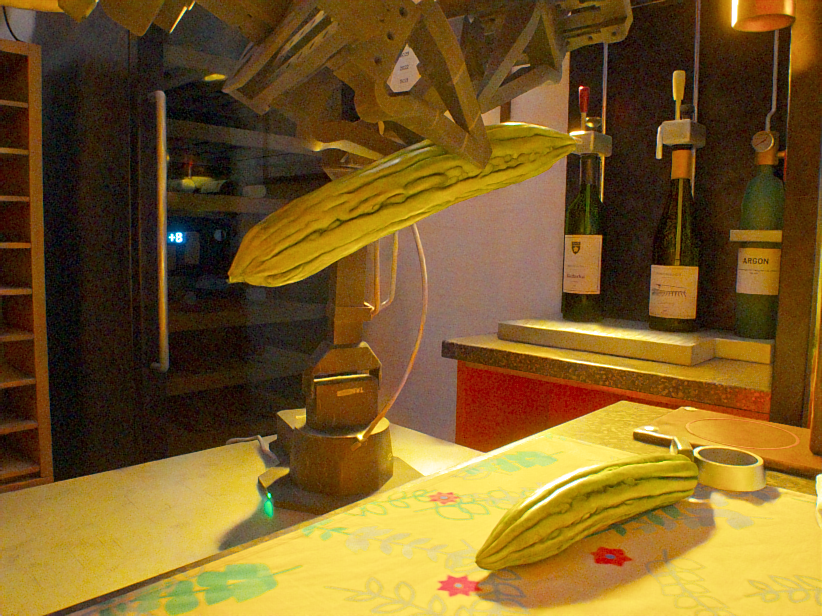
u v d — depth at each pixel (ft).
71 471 5.397
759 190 3.157
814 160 1.875
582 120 3.715
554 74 1.302
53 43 5.193
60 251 5.270
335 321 2.631
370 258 5.668
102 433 4.840
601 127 3.906
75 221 4.994
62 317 5.319
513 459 1.647
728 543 1.181
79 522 2.308
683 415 2.005
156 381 4.361
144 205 4.208
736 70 3.400
